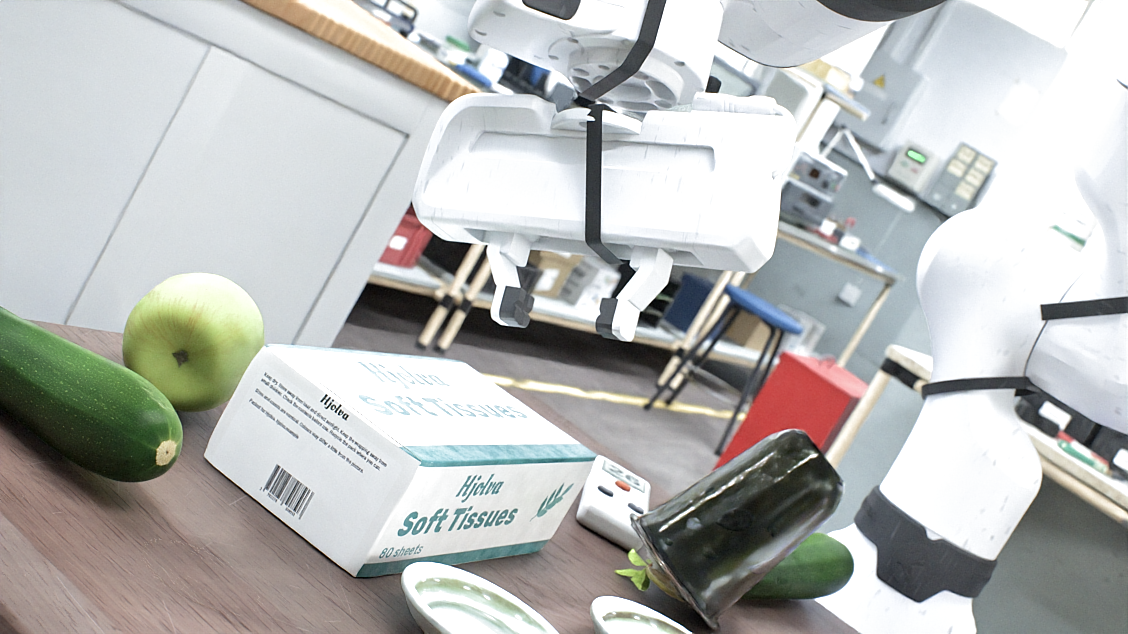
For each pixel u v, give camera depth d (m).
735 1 0.925
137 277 1.884
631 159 0.872
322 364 0.902
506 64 4.892
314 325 2.038
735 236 0.831
